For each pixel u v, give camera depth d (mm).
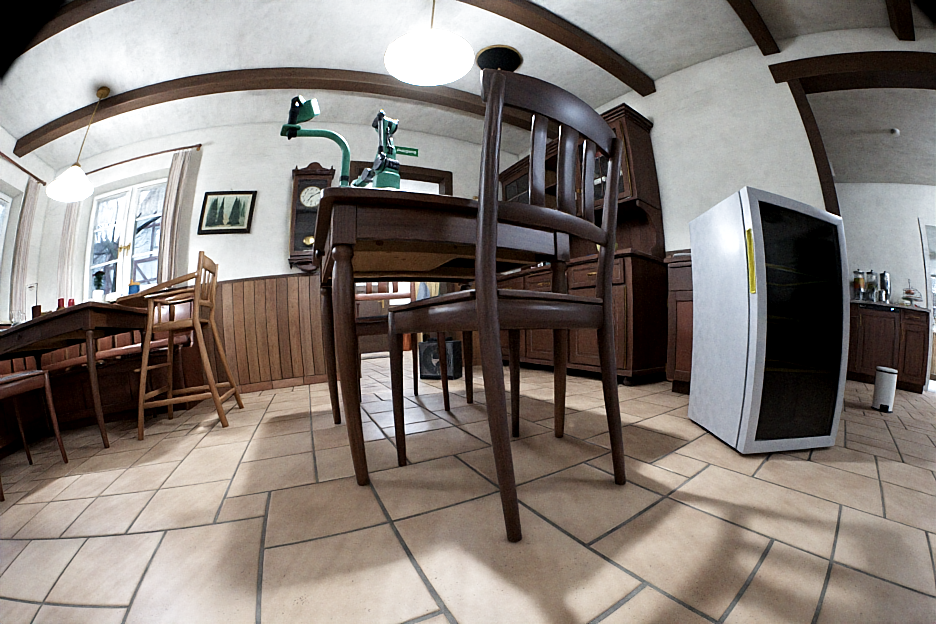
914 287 1427
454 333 3218
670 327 1732
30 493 338
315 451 1042
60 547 255
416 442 1135
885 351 1720
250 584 403
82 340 1068
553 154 2347
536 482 813
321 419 1456
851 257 2135
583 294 2204
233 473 824
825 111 1024
